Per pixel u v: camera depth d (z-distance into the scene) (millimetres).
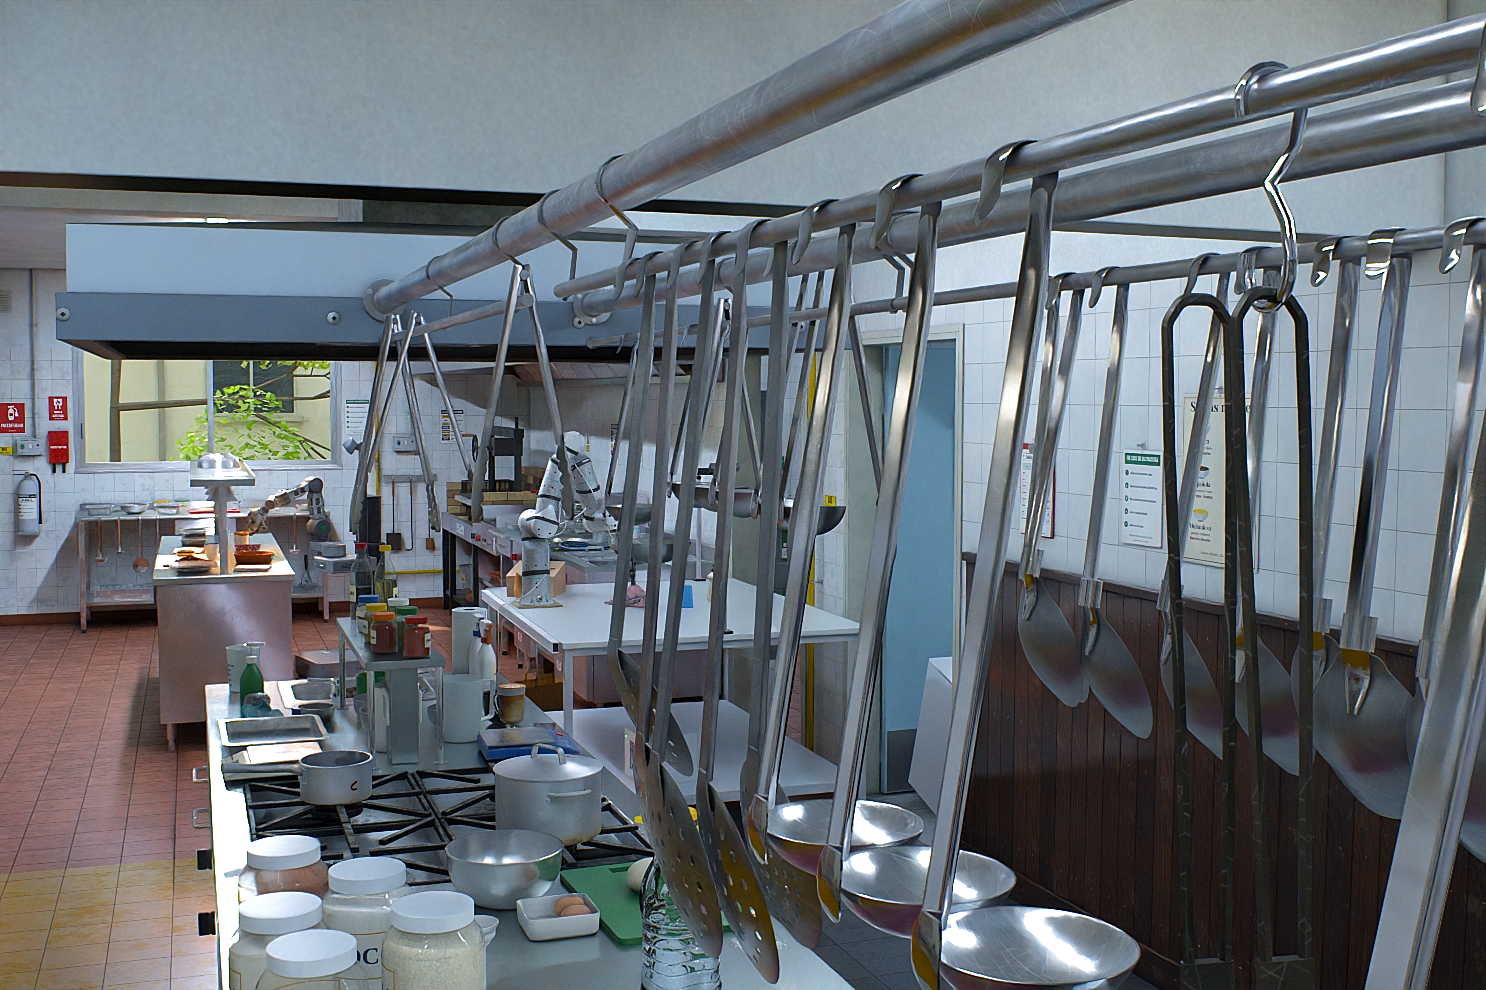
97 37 2514
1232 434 492
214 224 2550
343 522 12663
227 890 2805
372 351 3932
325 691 4863
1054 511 5188
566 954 2497
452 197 2840
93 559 12000
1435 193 3520
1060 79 3153
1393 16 3448
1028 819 5362
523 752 3825
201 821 6421
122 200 5613
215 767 3735
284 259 2483
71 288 2373
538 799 3038
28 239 9518
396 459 12784
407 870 3109
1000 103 3108
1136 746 4736
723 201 2915
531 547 6817
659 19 2848
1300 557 459
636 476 1113
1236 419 456
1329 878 3923
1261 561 4182
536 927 2546
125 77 2533
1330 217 3417
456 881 2700
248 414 14592
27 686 9356
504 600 7046
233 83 2593
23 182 2609
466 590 12357
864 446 6812
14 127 2478
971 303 5714
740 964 2456
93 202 5578
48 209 5568
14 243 9764
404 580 12867
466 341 2586
